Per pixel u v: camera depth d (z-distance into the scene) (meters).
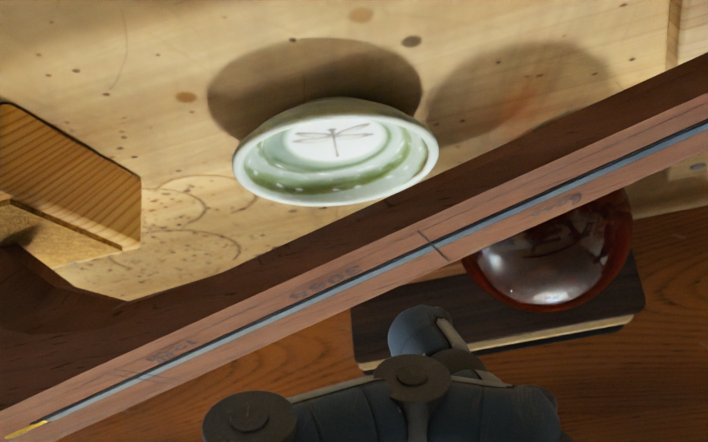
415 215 0.240
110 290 0.550
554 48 0.302
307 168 0.362
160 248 0.478
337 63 0.297
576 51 0.306
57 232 0.325
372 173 0.367
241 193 0.408
